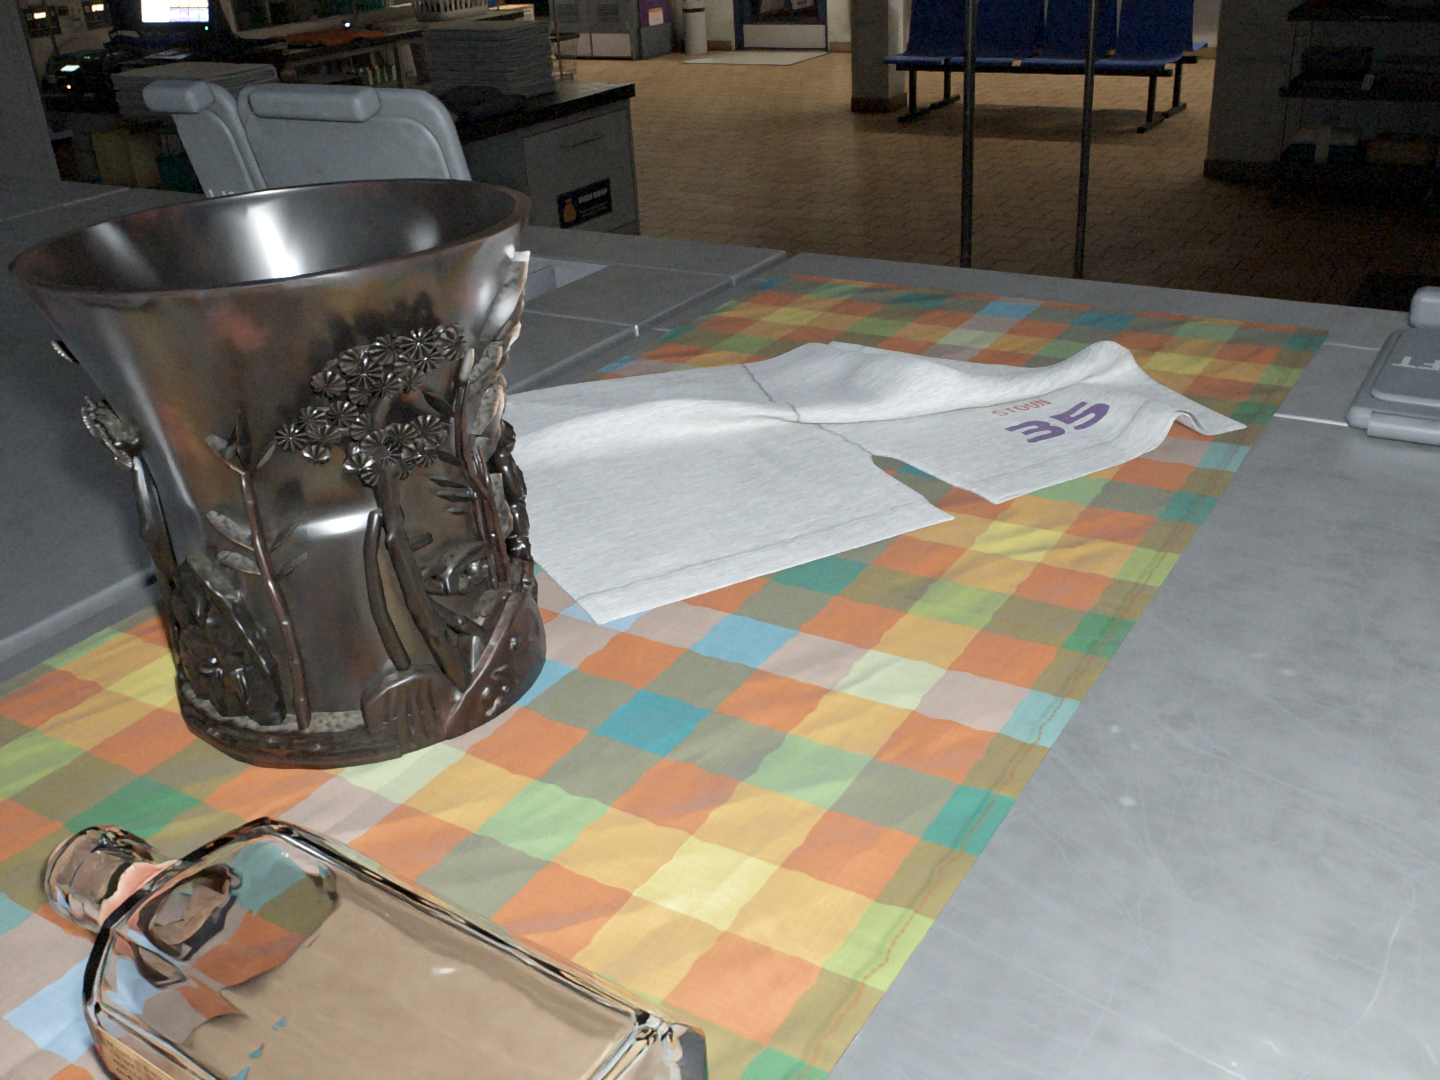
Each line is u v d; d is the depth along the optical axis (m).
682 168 8.773
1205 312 0.828
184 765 0.456
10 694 0.504
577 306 0.915
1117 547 0.558
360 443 0.398
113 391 0.400
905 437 0.670
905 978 0.353
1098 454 0.638
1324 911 0.365
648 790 0.430
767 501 0.612
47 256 0.421
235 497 0.415
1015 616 0.513
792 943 0.365
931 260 6.468
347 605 0.434
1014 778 0.424
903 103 10.375
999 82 11.231
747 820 0.413
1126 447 0.642
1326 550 0.547
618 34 13.818
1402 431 0.631
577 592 0.546
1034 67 9.127
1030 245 6.609
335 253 0.494
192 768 0.454
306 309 0.365
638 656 0.503
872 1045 0.333
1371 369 0.693
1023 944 0.361
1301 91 6.769
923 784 0.424
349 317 0.373
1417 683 0.459
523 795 0.431
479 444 0.455
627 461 0.663
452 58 4.563
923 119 9.877
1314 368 0.732
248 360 0.374
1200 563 0.544
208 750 0.462
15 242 1.194
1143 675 0.474
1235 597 0.518
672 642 0.511
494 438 0.455
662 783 0.432
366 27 9.063
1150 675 0.473
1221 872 0.381
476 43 4.484
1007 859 0.392
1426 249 6.172
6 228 1.249
